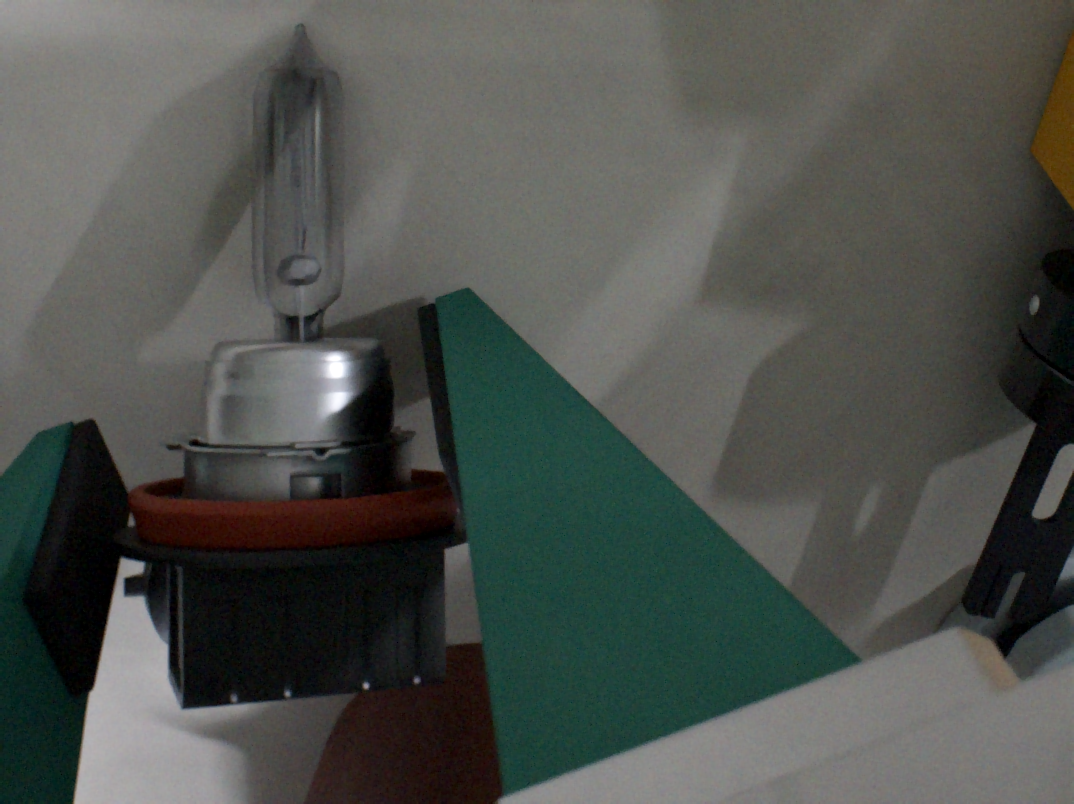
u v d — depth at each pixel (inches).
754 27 6.33
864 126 6.54
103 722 7.19
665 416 6.93
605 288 6.67
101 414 6.62
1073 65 6.33
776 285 6.76
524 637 3.86
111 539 5.98
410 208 6.44
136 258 6.39
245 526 5.38
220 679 5.43
